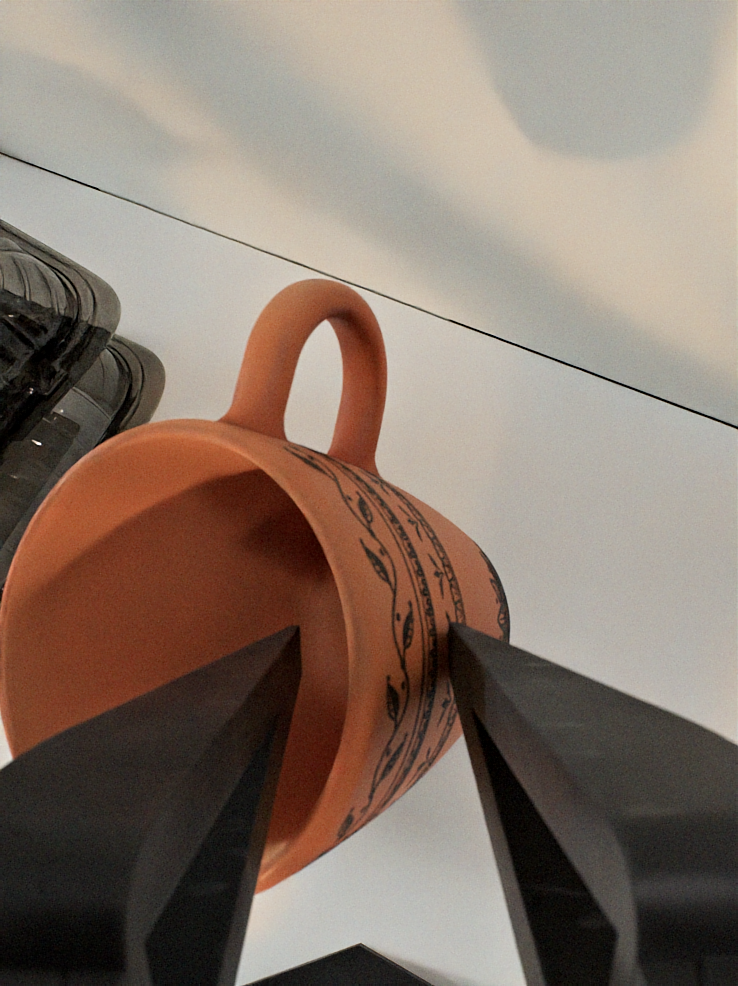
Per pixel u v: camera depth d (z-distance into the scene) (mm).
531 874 105
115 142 491
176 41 390
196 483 169
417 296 483
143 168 501
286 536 206
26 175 559
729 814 70
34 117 509
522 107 330
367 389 169
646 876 66
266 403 139
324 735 202
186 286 512
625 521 431
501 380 470
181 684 109
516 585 422
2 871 67
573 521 433
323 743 199
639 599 414
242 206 487
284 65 371
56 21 419
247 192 472
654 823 69
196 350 493
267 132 417
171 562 183
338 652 219
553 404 461
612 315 415
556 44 298
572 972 95
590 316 424
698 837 68
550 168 351
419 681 130
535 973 98
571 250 388
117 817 72
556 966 95
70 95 470
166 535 178
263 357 139
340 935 365
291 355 140
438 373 474
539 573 424
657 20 273
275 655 123
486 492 443
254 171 451
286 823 158
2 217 546
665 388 447
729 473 437
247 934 368
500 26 303
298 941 365
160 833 73
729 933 66
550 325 447
